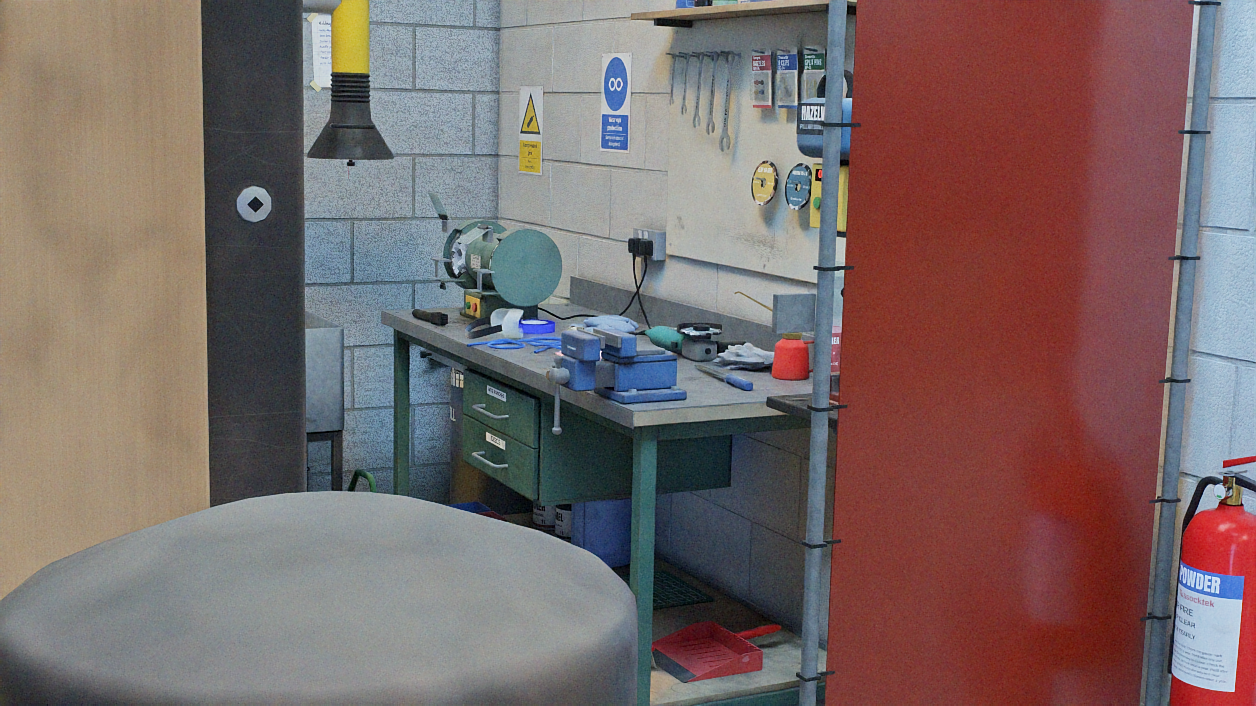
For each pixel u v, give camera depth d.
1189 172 2.742
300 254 0.595
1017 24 2.517
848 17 3.683
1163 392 2.791
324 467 5.539
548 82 5.244
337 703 0.184
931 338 2.532
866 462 2.509
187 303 0.566
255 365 0.593
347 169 5.417
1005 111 2.532
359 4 4.726
